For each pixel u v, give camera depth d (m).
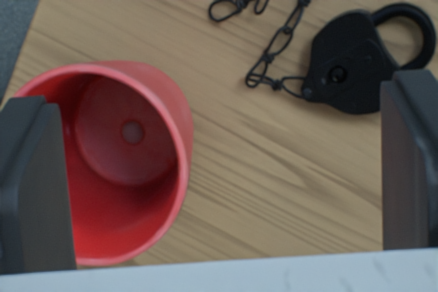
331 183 0.640
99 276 0.089
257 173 0.648
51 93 0.599
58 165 0.158
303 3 0.610
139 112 0.644
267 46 0.628
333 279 0.083
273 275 0.085
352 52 0.603
